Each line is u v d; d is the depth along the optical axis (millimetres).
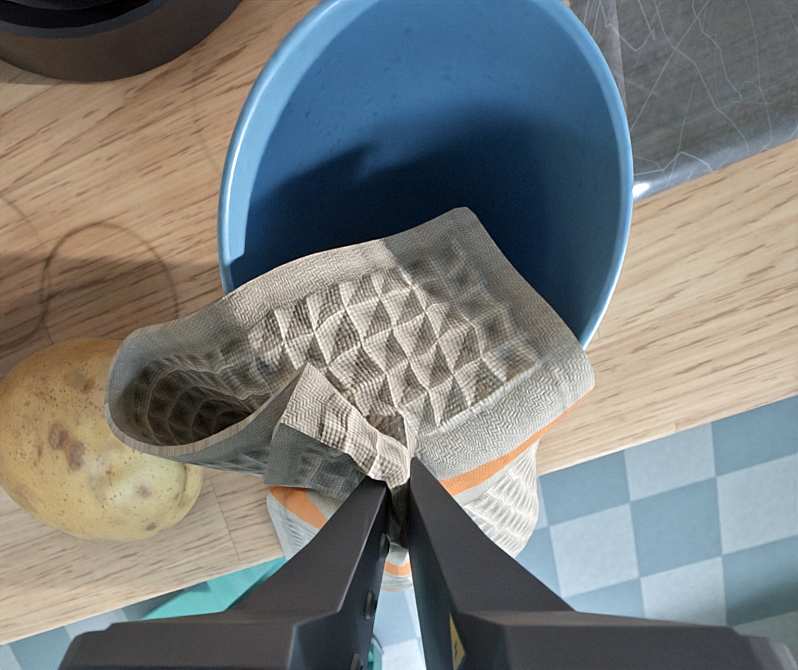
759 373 204
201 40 183
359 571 88
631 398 211
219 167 197
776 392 206
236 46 185
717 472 1026
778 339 200
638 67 176
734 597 1104
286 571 85
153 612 368
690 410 210
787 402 976
